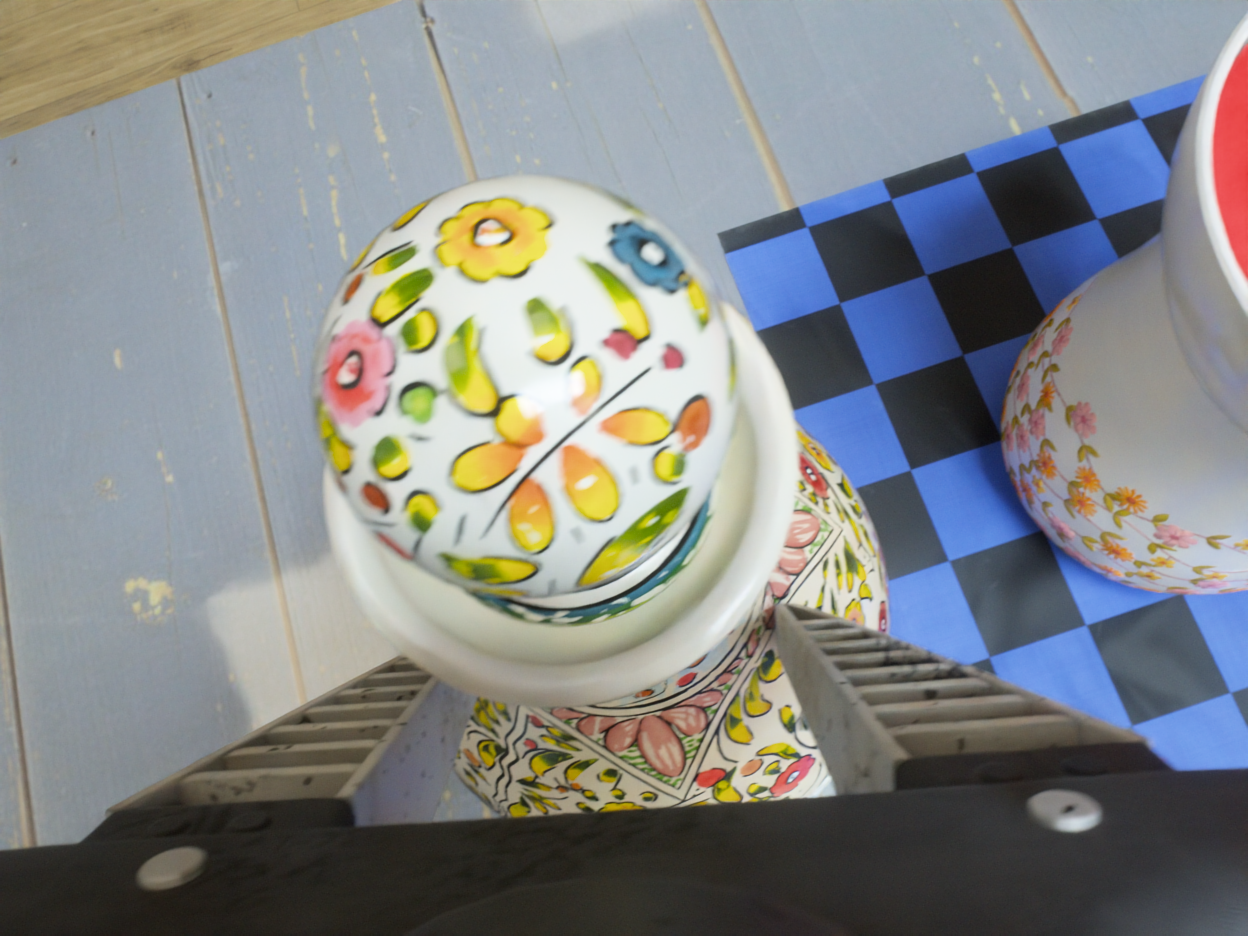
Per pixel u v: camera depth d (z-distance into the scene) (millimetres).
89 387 408
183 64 1449
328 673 363
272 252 418
